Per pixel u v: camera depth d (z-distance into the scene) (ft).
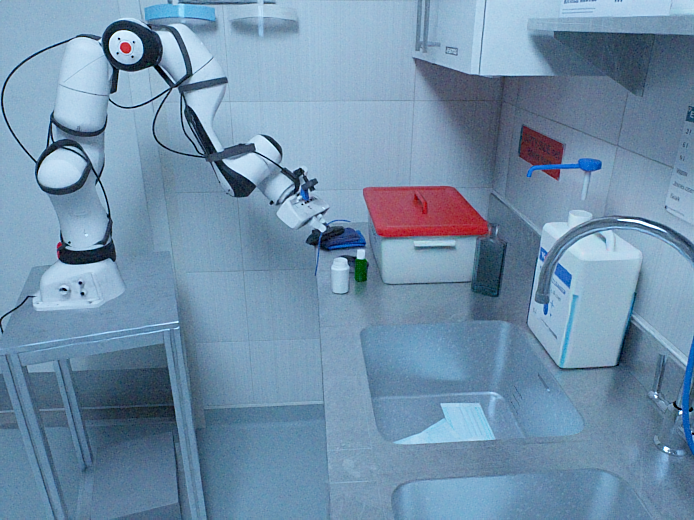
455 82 5.827
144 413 7.647
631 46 3.398
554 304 3.670
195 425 7.305
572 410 3.295
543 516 2.905
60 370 5.535
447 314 4.313
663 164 3.281
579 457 2.889
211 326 6.769
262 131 5.868
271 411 7.365
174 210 6.142
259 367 7.069
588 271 3.334
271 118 5.821
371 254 5.422
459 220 4.773
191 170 5.973
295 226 4.575
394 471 2.794
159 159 5.856
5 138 6.117
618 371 3.612
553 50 3.629
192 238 6.288
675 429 2.857
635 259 3.328
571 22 2.912
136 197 6.513
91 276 4.425
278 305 6.728
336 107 5.830
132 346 4.206
